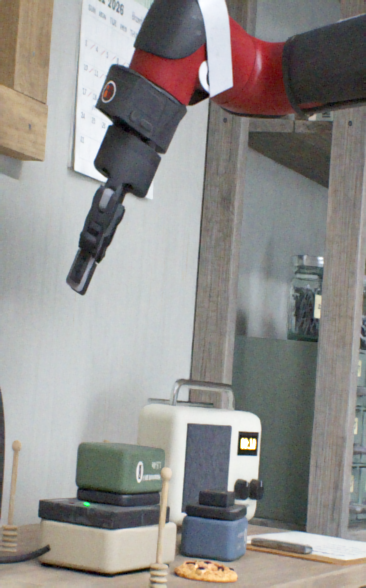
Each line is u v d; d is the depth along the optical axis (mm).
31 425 2081
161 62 1763
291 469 2565
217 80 1802
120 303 2320
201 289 2583
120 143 1765
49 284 2108
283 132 2578
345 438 2456
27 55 1947
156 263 2435
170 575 1702
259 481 2310
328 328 2480
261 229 2870
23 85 1941
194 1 1765
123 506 1684
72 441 2196
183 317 2547
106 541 1623
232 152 2574
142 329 2399
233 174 2571
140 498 1714
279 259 2971
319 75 1776
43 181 2077
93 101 2187
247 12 2578
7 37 1929
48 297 2107
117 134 1769
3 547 1754
